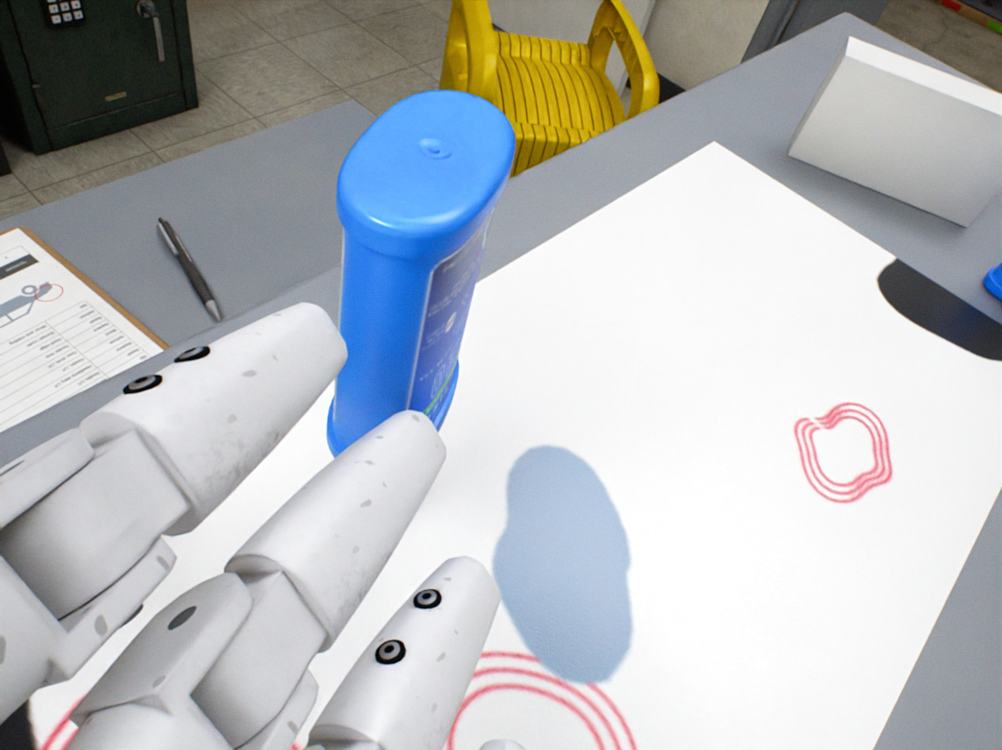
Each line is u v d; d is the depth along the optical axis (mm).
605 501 208
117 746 56
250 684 67
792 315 277
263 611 71
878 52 325
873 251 315
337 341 88
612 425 226
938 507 231
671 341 255
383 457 90
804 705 182
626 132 339
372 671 83
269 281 683
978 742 186
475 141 112
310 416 206
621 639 183
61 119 1774
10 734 146
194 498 67
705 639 188
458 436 212
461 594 94
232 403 72
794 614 197
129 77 1834
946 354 280
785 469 229
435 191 102
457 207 101
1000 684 198
